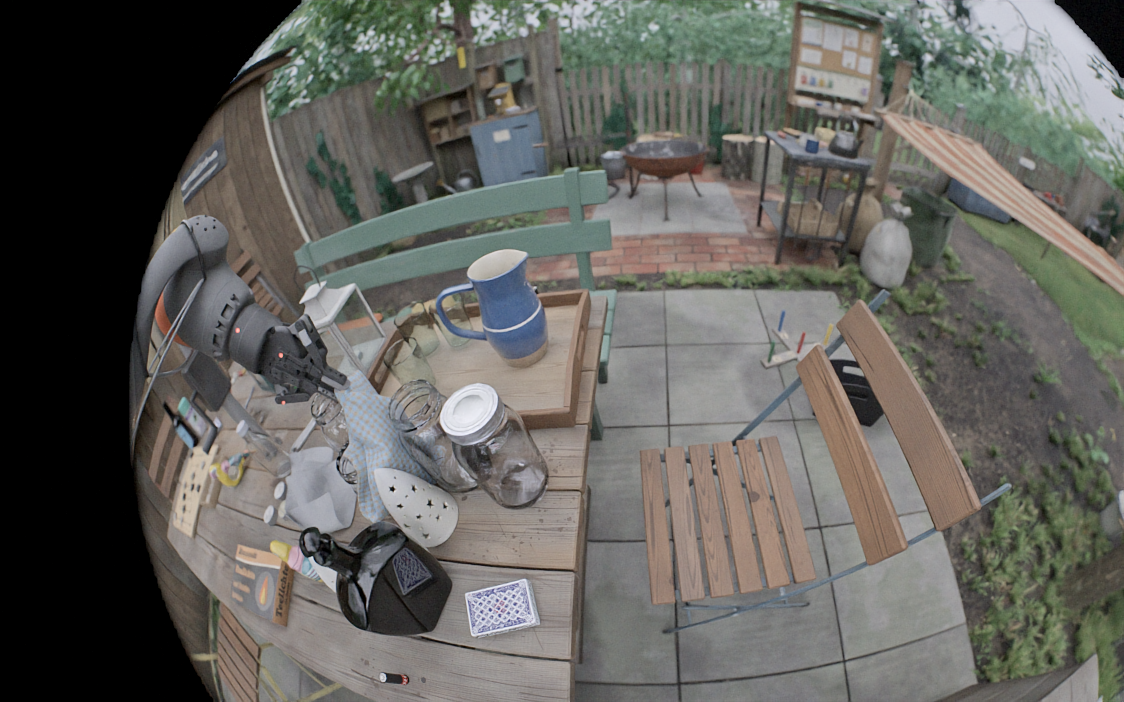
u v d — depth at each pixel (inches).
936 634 36.10
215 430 13.23
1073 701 11.19
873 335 22.72
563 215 110.71
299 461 19.29
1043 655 29.52
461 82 101.64
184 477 15.56
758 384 63.11
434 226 41.47
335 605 13.87
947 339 72.29
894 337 71.89
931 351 69.54
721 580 26.75
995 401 60.81
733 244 94.75
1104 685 18.13
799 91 116.85
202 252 5.16
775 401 32.11
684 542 28.75
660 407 60.10
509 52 96.31
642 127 130.63
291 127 44.39
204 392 11.76
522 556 17.12
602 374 61.78
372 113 77.79
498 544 17.44
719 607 28.52
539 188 40.35
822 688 33.83
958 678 31.48
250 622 10.92
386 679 10.72
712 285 81.97
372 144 83.87
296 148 50.29
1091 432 54.49
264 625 11.33
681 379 63.83
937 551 43.28
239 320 8.27
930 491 16.97
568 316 28.45
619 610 40.67
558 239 44.95
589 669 35.95
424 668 12.85
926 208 78.80
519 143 113.89
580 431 21.98
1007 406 59.94
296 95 53.59
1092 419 56.94
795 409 59.66
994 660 31.02
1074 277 110.35
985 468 51.30
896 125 58.70
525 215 112.64
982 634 34.38
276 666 25.71
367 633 13.34
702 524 29.70
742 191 122.73
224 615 16.07
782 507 30.49
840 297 80.35
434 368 25.18
